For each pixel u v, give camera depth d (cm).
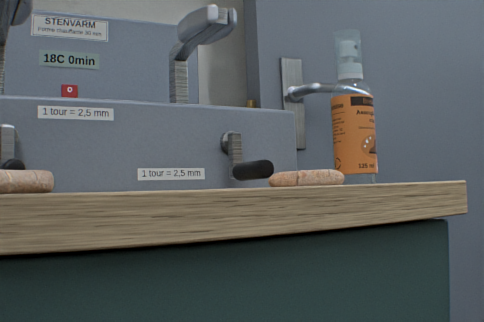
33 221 24.4
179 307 30.4
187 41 59.2
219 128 52.5
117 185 46.3
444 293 44.2
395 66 98.7
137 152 47.6
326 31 89.8
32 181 29.1
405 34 101.4
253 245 33.6
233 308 32.4
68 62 67.0
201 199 29.6
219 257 32.2
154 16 88.9
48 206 24.8
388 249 40.4
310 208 33.8
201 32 56.4
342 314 37.3
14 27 63.1
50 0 78.8
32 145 42.3
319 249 36.6
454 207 42.5
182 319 30.4
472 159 110.3
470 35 114.5
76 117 44.6
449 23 110.2
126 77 71.5
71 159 44.1
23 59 63.7
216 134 52.3
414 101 100.9
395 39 99.5
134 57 72.4
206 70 93.8
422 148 101.0
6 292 25.0
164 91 74.6
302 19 87.2
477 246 109.2
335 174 44.2
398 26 100.4
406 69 100.5
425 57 104.2
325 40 89.5
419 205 39.9
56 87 65.9
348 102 47.2
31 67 64.2
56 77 66.0
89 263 27.7
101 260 28.1
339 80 49.1
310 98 86.6
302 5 87.4
